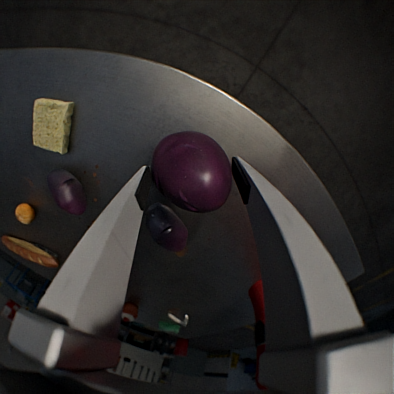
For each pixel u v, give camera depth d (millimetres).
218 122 134
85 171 231
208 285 379
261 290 296
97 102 142
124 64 99
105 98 137
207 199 69
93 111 153
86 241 55
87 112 154
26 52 72
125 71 107
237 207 209
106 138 182
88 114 157
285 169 141
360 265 164
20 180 275
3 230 504
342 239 159
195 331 702
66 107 138
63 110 141
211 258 306
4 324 3435
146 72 105
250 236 238
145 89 123
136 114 150
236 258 285
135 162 202
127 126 164
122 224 63
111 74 111
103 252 50
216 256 297
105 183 242
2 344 3107
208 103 120
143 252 352
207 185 64
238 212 214
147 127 161
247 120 120
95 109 150
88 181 246
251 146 141
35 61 86
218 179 63
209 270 335
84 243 54
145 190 83
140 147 184
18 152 217
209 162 61
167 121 149
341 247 169
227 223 235
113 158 204
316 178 127
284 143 119
